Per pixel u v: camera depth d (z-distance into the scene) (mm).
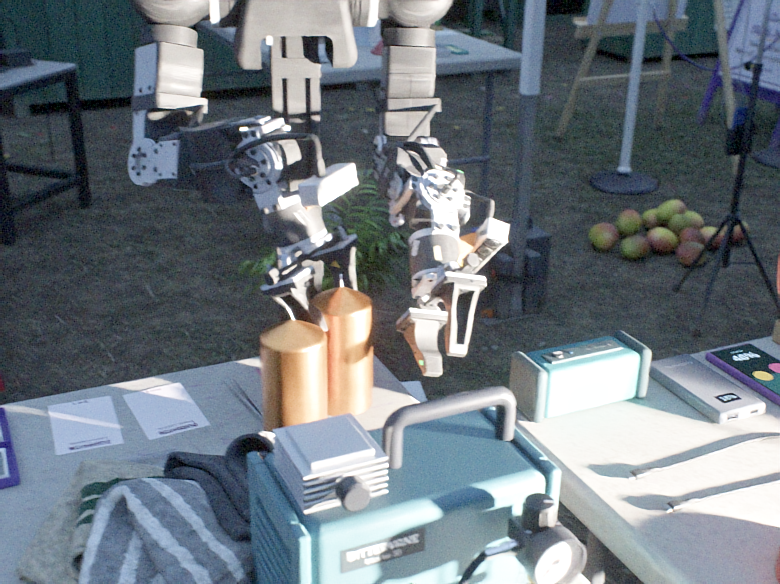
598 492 1033
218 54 5600
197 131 1131
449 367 2841
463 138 5078
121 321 3080
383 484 771
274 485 783
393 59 1291
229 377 1243
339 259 1172
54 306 3171
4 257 3535
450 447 836
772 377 1241
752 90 2903
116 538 875
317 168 1066
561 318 3150
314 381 1050
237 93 5906
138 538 881
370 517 751
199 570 833
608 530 1005
